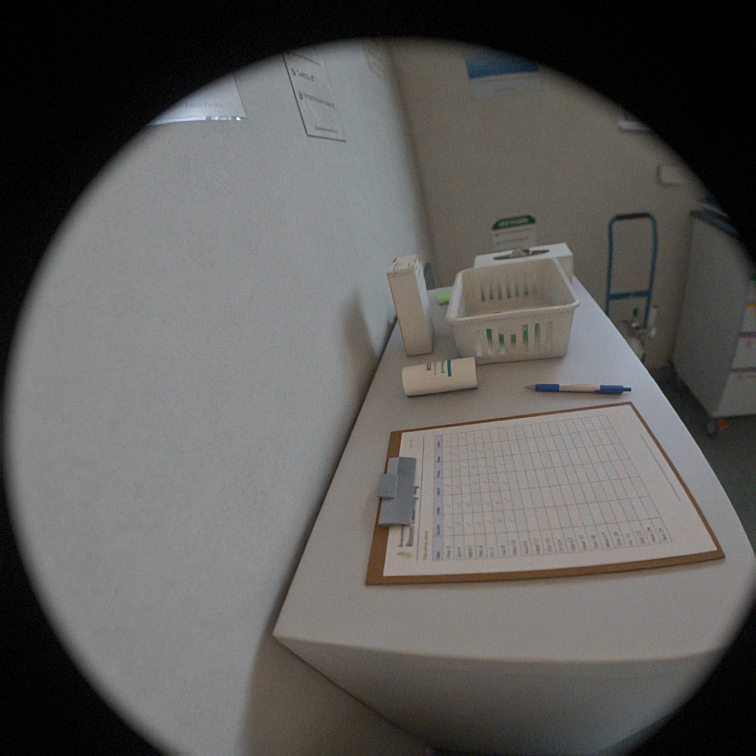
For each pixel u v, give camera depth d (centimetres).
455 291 62.2
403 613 29.3
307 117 46.7
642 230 142.5
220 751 23.9
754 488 123.3
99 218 18.6
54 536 15.8
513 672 26.3
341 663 32.6
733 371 123.0
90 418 18.6
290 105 42.2
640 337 138.0
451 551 32.4
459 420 47.7
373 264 73.9
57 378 16.7
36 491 15.1
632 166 126.4
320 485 45.0
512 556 30.5
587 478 34.8
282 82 39.8
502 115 125.1
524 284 75.4
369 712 53.2
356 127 69.0
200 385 27.3
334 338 52.5
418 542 34.0
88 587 17.3
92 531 18.1
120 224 20.2
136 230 21.6
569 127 122.7
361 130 72.3
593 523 30.8
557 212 146.0
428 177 146.2
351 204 63.3
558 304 60.3
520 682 28.1
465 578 30.1
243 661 28.6
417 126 133.3
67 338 17.2
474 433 44.4
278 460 36.8
